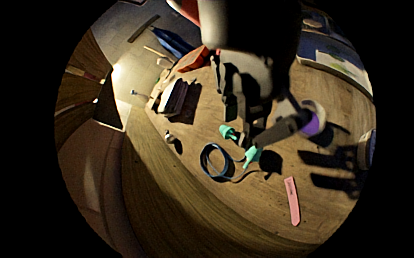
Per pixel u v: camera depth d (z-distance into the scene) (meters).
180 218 0.104
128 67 0.865
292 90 0.170
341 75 0.066
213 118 0.290
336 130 0.089
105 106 0.230
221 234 0.093
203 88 0.372
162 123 0.527
